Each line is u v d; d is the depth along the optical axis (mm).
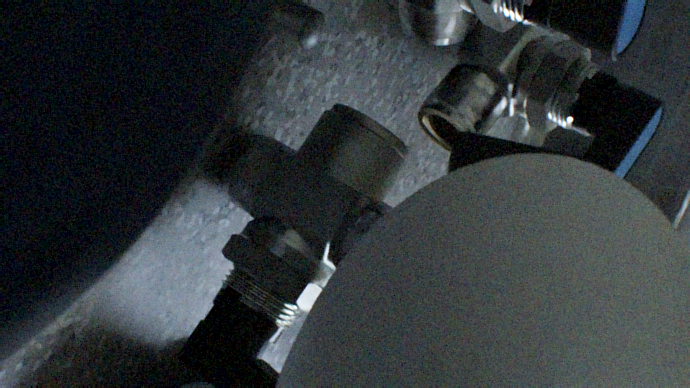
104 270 91
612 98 266
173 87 87
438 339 81
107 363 250
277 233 233
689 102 828
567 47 274
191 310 269
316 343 99
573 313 79
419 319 85
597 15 201
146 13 84
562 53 270
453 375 76
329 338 97
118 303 241
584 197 95
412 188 348
